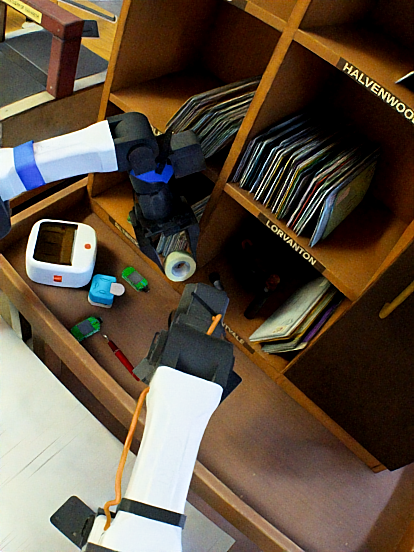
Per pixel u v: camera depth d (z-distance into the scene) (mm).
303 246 723
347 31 594
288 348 887
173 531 330
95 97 1057
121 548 308
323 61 677
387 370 701
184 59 915
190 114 743
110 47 1479
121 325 930
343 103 810
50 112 969
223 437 855
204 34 893
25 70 989
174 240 953
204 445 834
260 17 546
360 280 720
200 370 439
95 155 619
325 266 712
